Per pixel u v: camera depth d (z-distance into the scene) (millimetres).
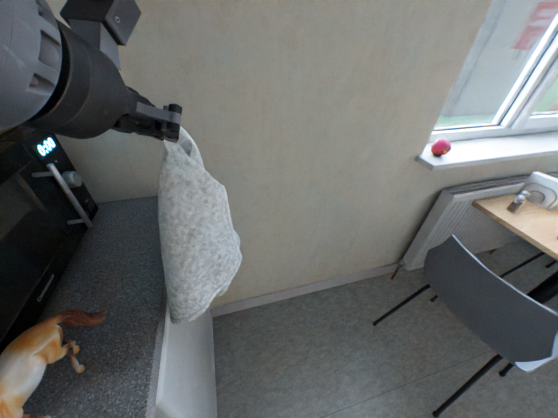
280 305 1427
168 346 486
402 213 1265
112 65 175
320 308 1420
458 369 1182
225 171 811
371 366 1180
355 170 977
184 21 542
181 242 371
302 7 588
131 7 194
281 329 1312
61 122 154
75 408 344
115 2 180
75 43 144
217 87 645
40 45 117
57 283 489
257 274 1237
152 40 547
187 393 576
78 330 432
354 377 1140
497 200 1127
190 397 598
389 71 754
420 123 920
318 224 1125
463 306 840
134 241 614
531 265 1745
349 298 1480
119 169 707
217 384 1100
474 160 1003
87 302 476
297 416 1018
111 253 579
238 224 980
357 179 1012
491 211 1053
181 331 607
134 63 564
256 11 568
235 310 1378
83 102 153
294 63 662
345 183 1007
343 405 1053
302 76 689
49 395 355
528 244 1924
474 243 1536
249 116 718
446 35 734
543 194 1079
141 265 553
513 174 1334
